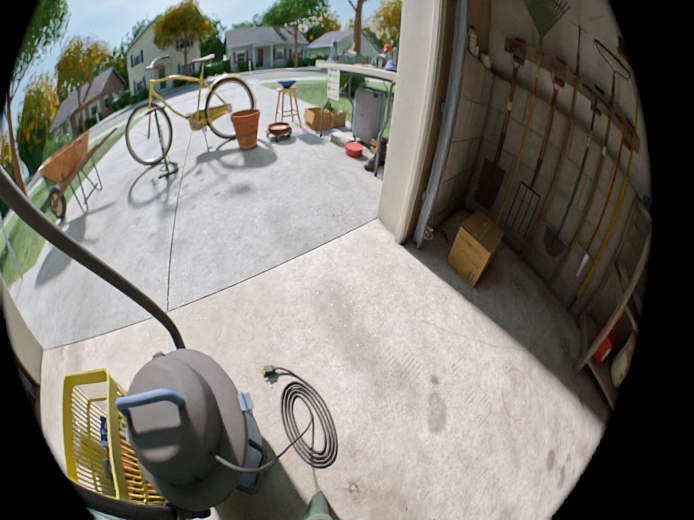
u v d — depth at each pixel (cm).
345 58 169.8
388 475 37.6
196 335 67.8
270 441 45.6
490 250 77.6
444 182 103.0
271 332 74.3
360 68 152.0
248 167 179.1
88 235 93.7
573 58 34.8
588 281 42.9
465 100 82.0
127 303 68.0
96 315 55.0
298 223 124.4
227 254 102.4
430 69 70.7
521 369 50.0
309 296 88.0
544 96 67.9
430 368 62.7
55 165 68.0
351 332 76.1
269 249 107.4
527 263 96.4
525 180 92.0
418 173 92.2
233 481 19.9
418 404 53.5
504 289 84.9
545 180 77.0
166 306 73.8
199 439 19.8
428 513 24.6
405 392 57.5
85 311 52.4
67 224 95.7
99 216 113.5
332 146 222.9
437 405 51.8
